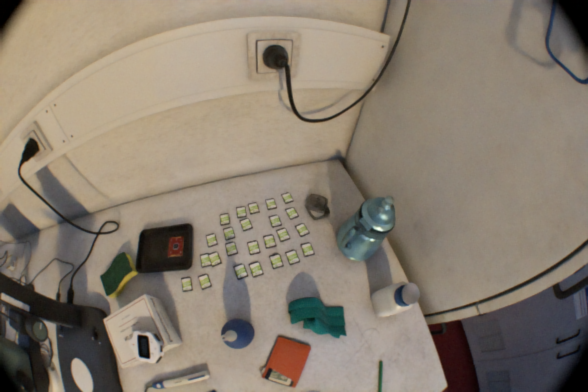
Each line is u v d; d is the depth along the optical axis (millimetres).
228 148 451
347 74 301
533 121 86
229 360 262
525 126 101
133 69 176
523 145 112
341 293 357
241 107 375
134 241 384
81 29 93
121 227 401
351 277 379
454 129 227
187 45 187
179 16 183
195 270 366
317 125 477
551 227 76
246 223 443
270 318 322
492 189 179
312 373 256
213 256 387
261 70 249
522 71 72
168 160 411
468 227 232
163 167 421
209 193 491
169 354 247
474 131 190
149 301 264
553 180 71
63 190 301
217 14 205
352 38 241
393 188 420
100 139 281
